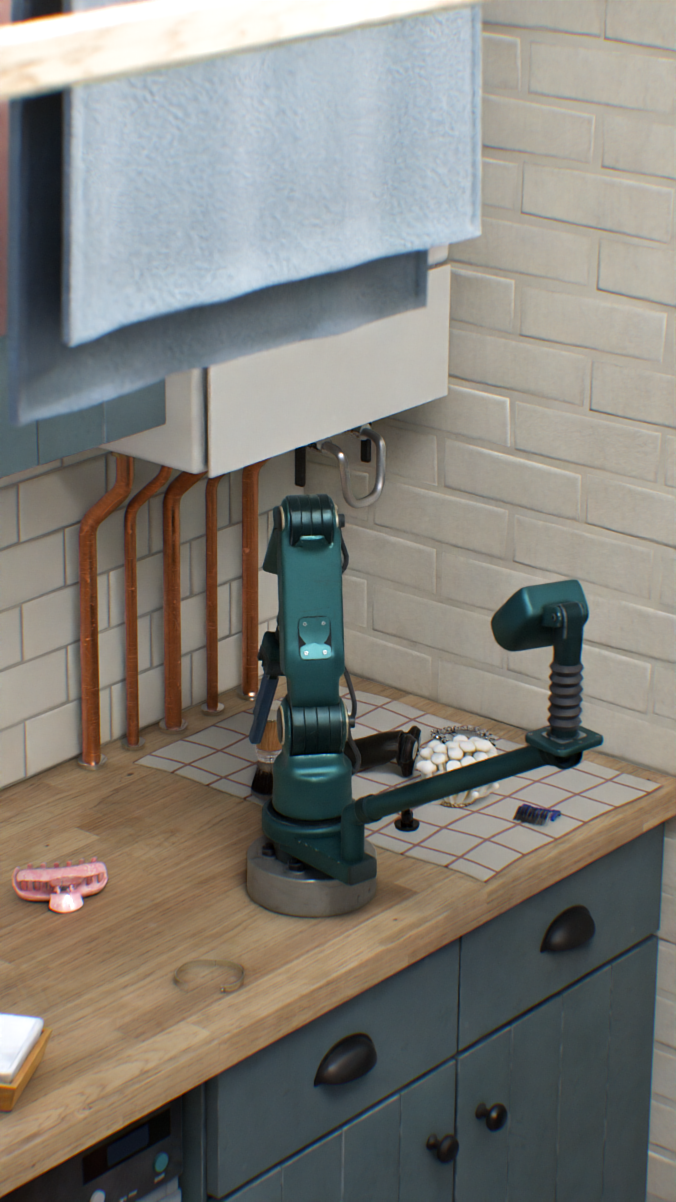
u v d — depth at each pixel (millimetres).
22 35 1355
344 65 1951
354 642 4086
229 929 3384
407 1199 3547
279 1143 3320
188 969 3294
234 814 3671
